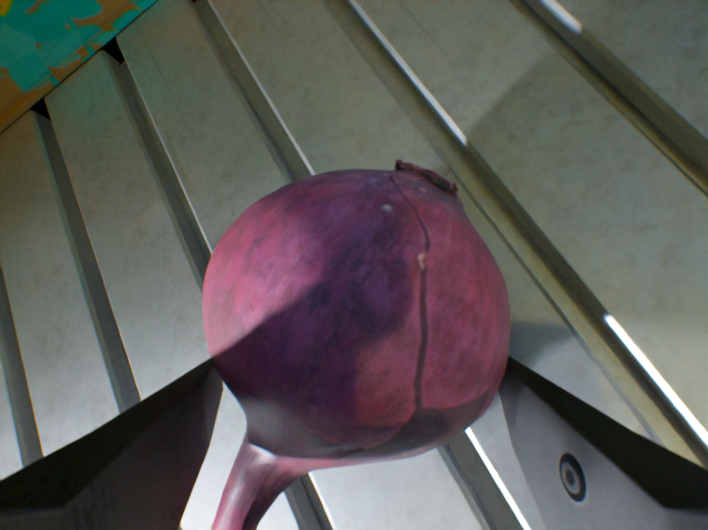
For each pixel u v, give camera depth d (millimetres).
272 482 111
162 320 187
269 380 92
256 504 112
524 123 156
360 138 176
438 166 163
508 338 105
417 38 179
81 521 73
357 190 97
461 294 92
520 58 162
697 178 145
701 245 130
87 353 196
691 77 142
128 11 236
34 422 207
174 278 190
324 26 196
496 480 134
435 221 96
